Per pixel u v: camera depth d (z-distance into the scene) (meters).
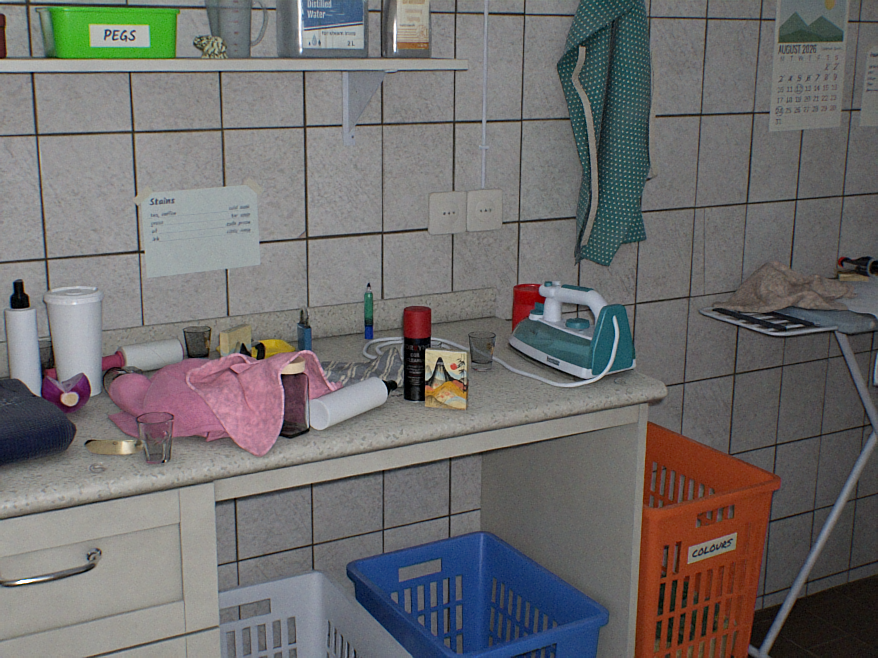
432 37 2.220
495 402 1.842
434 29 2.218
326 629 2.233
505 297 2.431
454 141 2.294
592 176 2.359
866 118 2.839
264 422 1.651
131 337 2.038
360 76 2.100
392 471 2.387
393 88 2.203
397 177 2.247
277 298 2.179
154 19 1.795
